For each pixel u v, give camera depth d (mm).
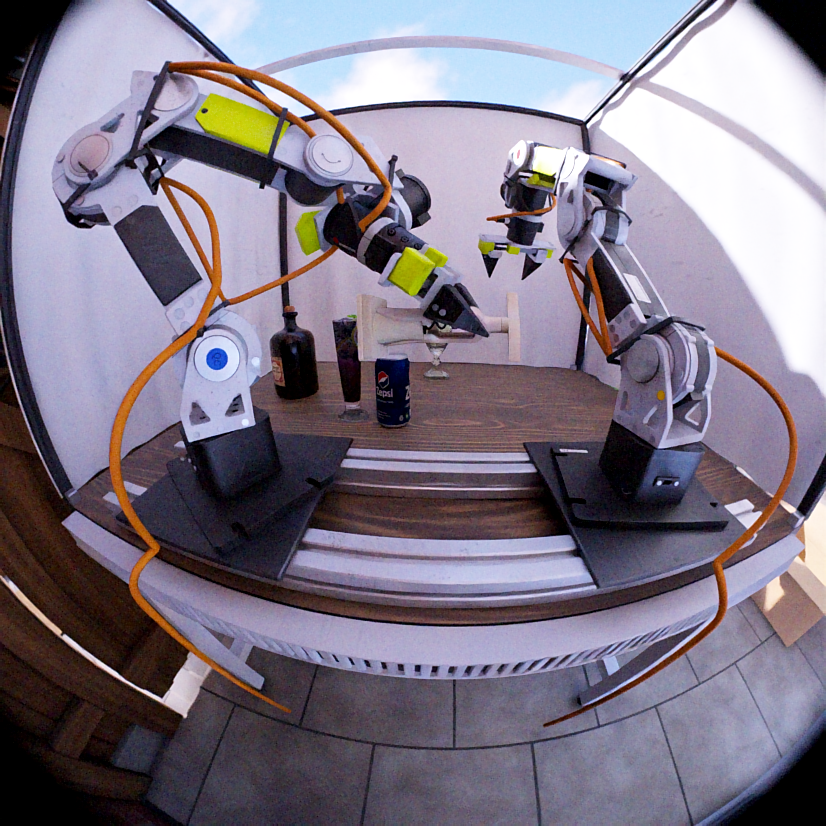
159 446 373
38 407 162
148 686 315
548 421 485
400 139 672
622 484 195
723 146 173
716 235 280
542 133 609
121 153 78
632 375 192
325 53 346
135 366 357
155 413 411
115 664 260
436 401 587
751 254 211
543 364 919
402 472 284
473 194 734
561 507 209
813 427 135
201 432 184
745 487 228
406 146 680
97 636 251
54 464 184
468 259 821
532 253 467
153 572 164
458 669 138
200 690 439
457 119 628
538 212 369
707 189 259
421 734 436
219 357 179
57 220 144
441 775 316
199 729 319
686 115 214
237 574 182
